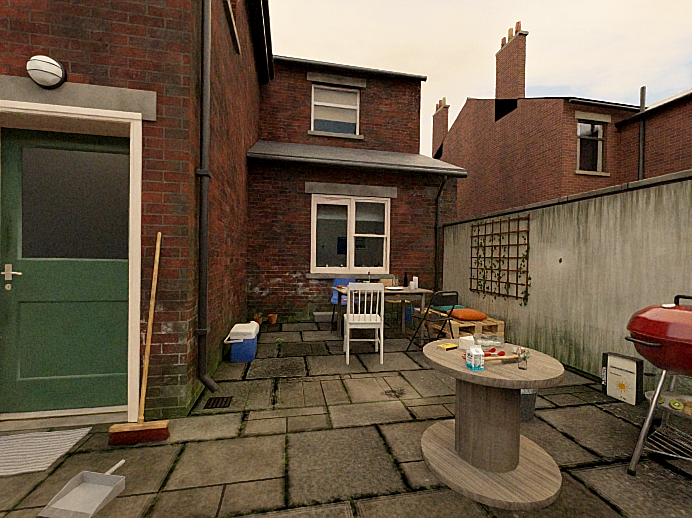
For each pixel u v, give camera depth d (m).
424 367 3.200
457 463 1.644
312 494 1.463
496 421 1.577
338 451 1.791
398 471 1.636
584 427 2.093
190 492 1.463
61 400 2.211
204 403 2.345
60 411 2.193
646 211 2.591
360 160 5.488
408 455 1.764
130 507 1.371
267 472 1.607
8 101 1.910
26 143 2.151
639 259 2.637
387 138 7.615
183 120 2.122
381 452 1.788
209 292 2.745
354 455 1.757
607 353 2.623
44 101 1.951
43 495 1.431
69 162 2.215
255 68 6.117
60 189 2.206
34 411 2.187
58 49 1.973
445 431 1.947
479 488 1.467
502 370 1.500
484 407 1.594
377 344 3.712
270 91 7.054
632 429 2.077
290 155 5.183
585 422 2.158
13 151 2.136
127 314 2.298
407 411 2.273
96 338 2.260
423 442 1.827
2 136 2.123
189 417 2.145
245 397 2.455
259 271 5.321
